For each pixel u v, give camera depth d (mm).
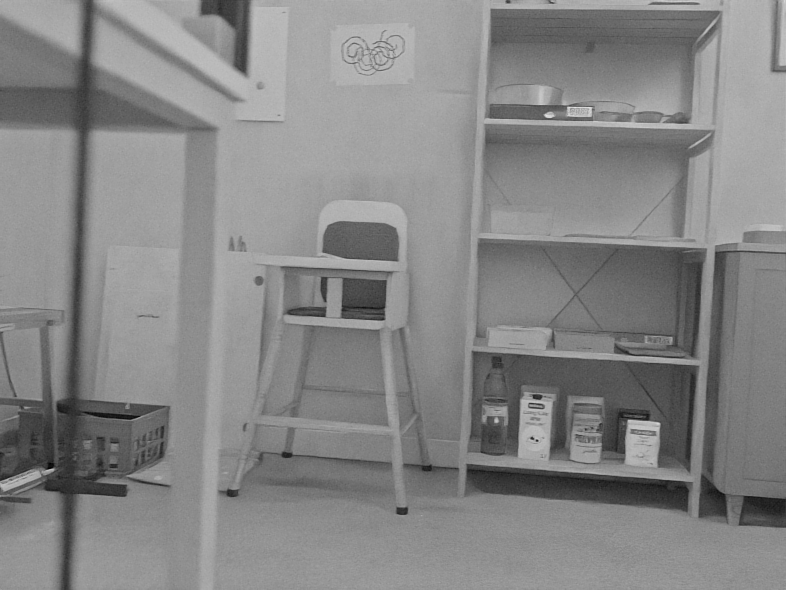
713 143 2264
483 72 2333
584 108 2316
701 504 2431
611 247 2524
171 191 2838
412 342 2739
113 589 1592
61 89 759
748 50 2579
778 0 2538
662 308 2630
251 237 2804
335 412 2779
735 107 2588
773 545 2076
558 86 2658
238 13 738
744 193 2590
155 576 1668
